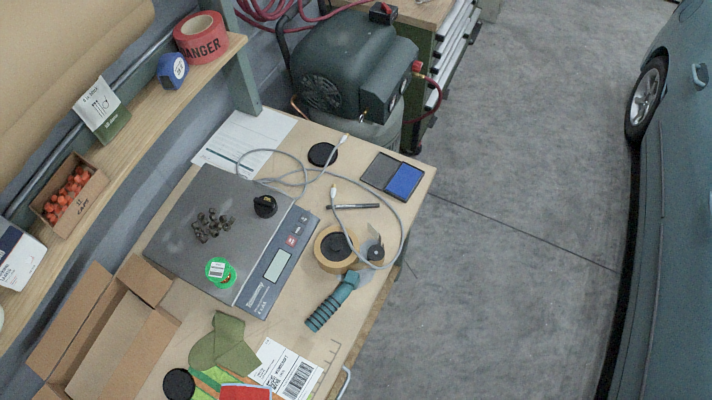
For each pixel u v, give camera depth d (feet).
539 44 8.780
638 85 7.005
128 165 2.288
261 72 4.298
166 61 2.440
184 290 3.013
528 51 8.616
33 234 2.045
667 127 5.041
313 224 3.190
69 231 2.024
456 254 6.107
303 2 3.733
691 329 3.055
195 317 2.900
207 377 2.651
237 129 3.838
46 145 2.131
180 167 3.656
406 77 4.043
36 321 2.440
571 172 6.828
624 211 6.371
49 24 1.108
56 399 2.112
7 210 1.931
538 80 8.088
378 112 3.903
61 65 1.198
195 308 2.937
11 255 1.730
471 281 5.874
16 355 2.334
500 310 5.620
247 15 3.613
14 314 1.776
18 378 2.403
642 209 5.388
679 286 3.522
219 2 2.692
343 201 3.389
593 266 5.878
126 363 2.269
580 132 7.322
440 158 7.036
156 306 2.627
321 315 2.753
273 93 4.730
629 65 8.536
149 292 2.541
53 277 1.929
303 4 3.736
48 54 1.132
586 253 6.003
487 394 5.006
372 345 5.448
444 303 5.721
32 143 1.219
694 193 3.814
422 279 5.923
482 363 5.239
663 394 3.063
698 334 2.936
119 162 2.298
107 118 2.309
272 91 4.690
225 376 2.658
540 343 5.320
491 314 5.598
